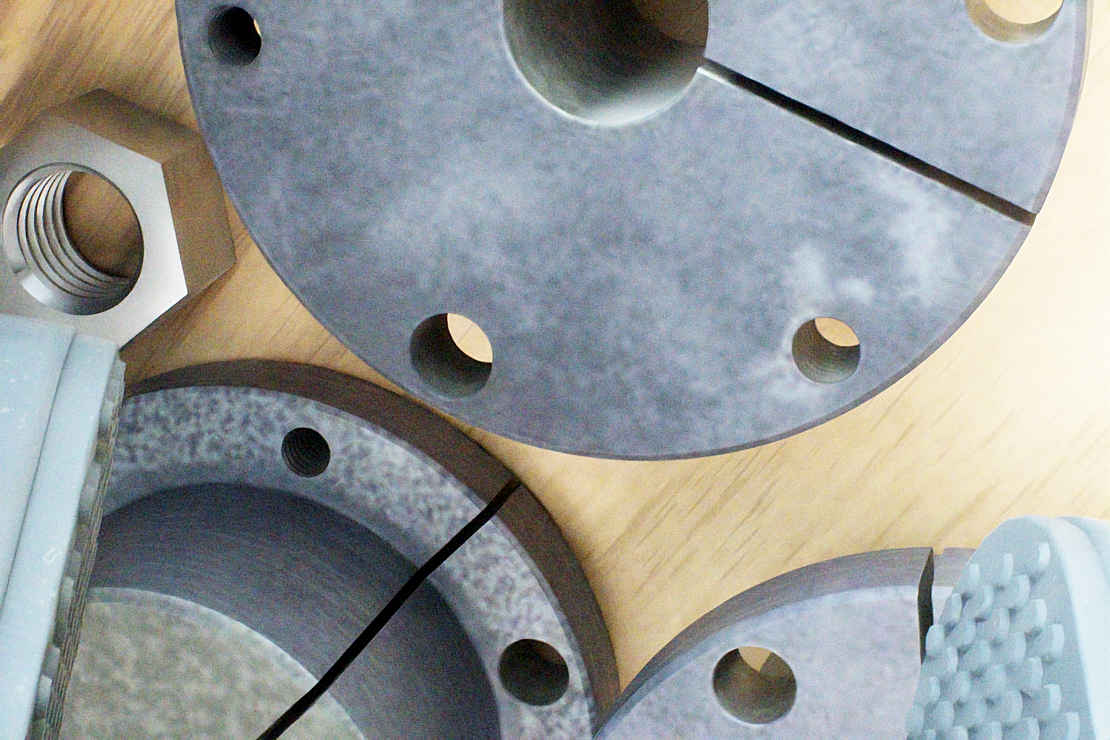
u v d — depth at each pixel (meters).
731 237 0.242
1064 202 0.281
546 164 0.245
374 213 0.252
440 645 0.299
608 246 0.246
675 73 0.269
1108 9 0.273
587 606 0.310
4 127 0.317
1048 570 0.179
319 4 0.247
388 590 0.297
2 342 0.164
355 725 0.275
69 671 0.184
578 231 0.247
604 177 0.244
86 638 0.280
